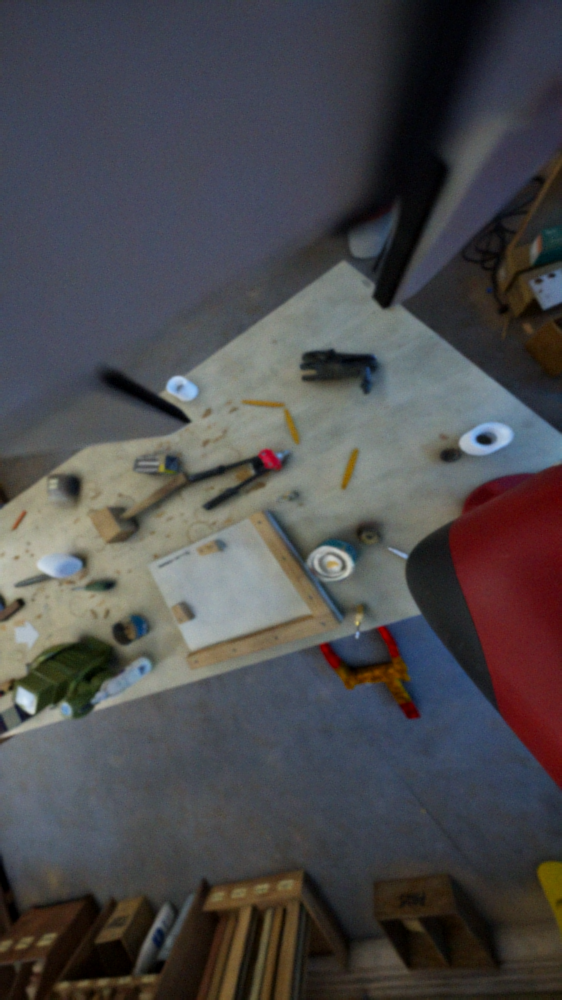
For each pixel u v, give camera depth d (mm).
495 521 164
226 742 1494
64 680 598
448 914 1012
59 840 1868
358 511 521
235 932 1273
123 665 694
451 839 1114
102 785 1774
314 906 1222
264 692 1441
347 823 1253
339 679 1314
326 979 1147
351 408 542
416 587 184
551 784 1022
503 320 1194
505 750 1076
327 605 494
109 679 579
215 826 1478
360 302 552
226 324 1718
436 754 1155
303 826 1319
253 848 1396
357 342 548
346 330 558
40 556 845
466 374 476
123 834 1685
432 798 1147
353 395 542
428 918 1077
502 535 153
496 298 1200
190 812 1537
